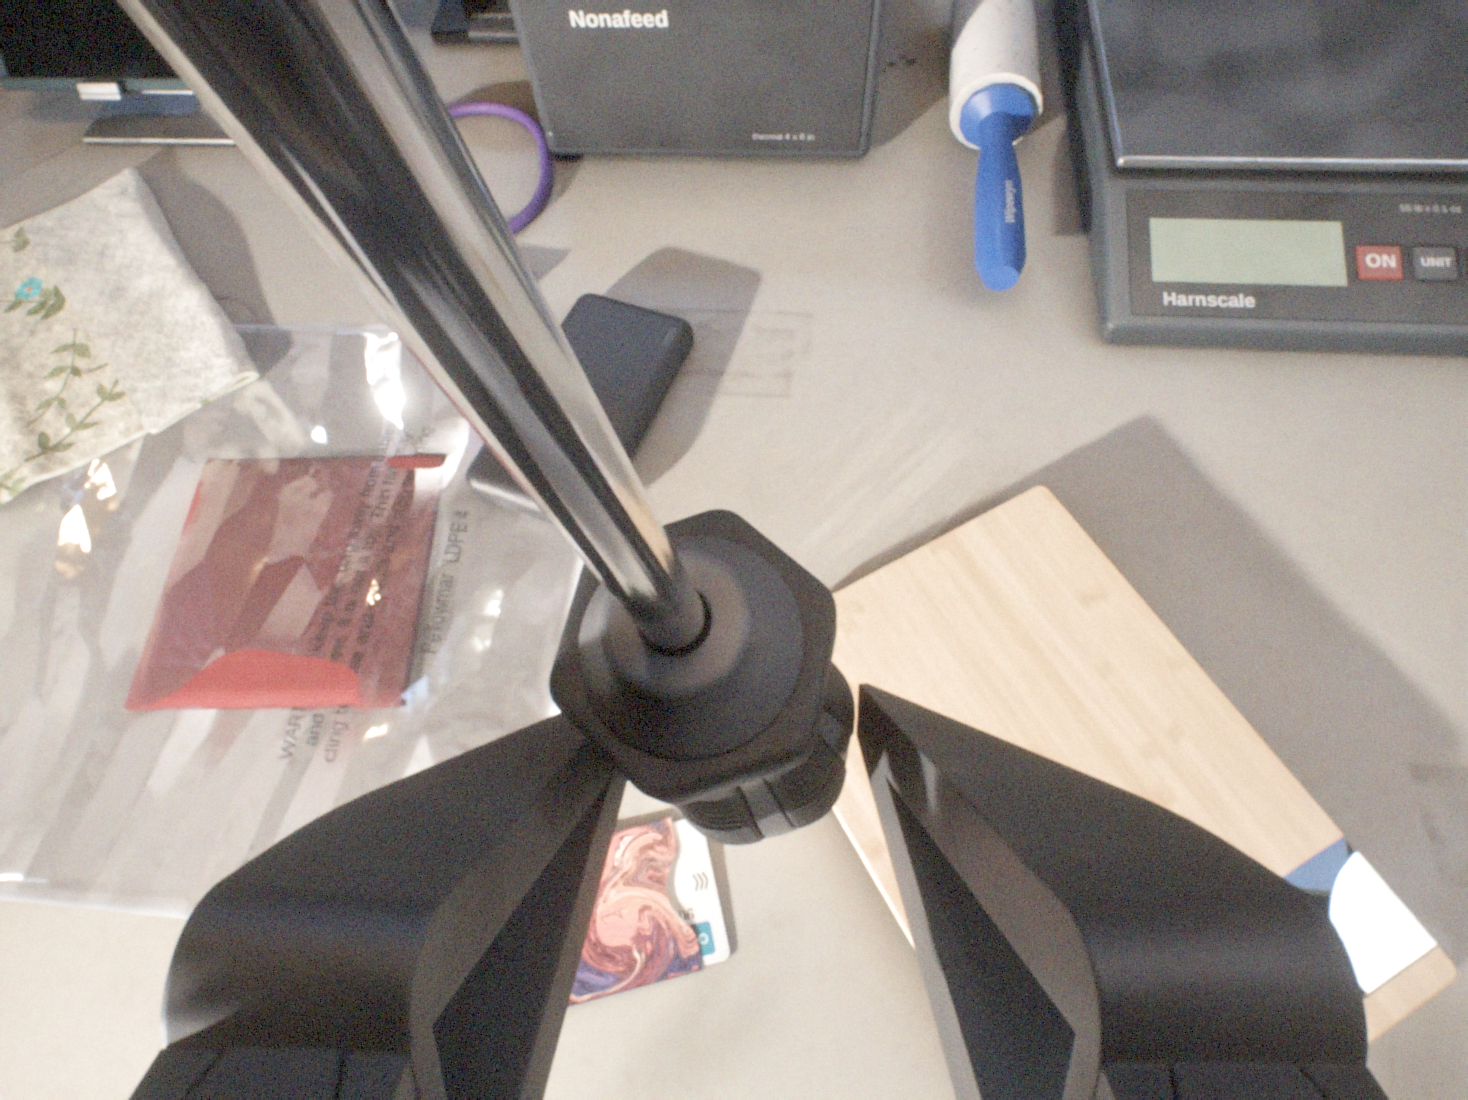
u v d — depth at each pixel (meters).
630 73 0.493
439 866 0.076
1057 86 0.560
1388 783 0.352
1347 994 0.064
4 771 0.387
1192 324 0.443
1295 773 0.356
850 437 0.444
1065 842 0.080
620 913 0.342
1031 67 0.501
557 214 0.532
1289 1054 0.064
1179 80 0.482
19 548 0.441
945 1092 0.312
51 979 0.346
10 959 0.350
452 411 0.465
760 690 0.082
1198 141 0.459
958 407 0.449
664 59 0.484
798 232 0.513
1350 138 0.453
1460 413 0.430
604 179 0.544
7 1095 0.328
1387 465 0.419
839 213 0.518
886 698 0.131
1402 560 0.396
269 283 0.518
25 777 0.385
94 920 0.356
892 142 0.544
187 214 0.551
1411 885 0.334
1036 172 0.525
